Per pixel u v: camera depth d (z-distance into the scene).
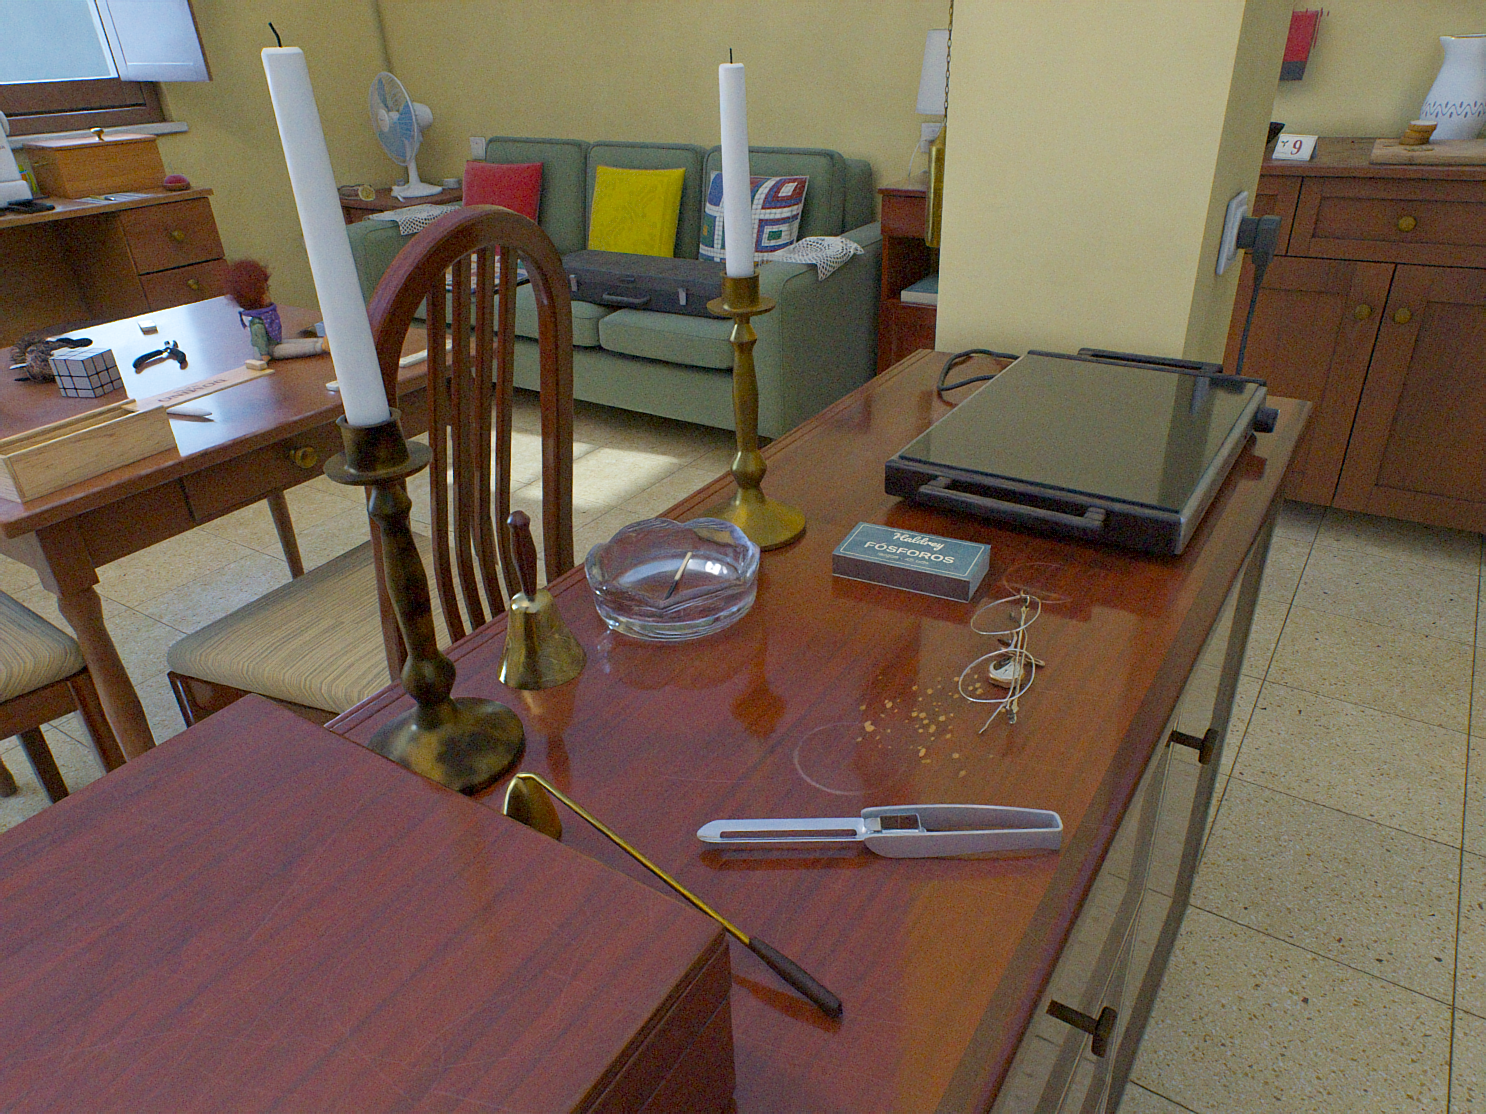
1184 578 0.768
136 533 1.305
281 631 1.411
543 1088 0.317
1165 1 1.031
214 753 0.470
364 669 1.322
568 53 3.690
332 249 0.470
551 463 1.344
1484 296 2.139
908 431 1.052
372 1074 0.324
